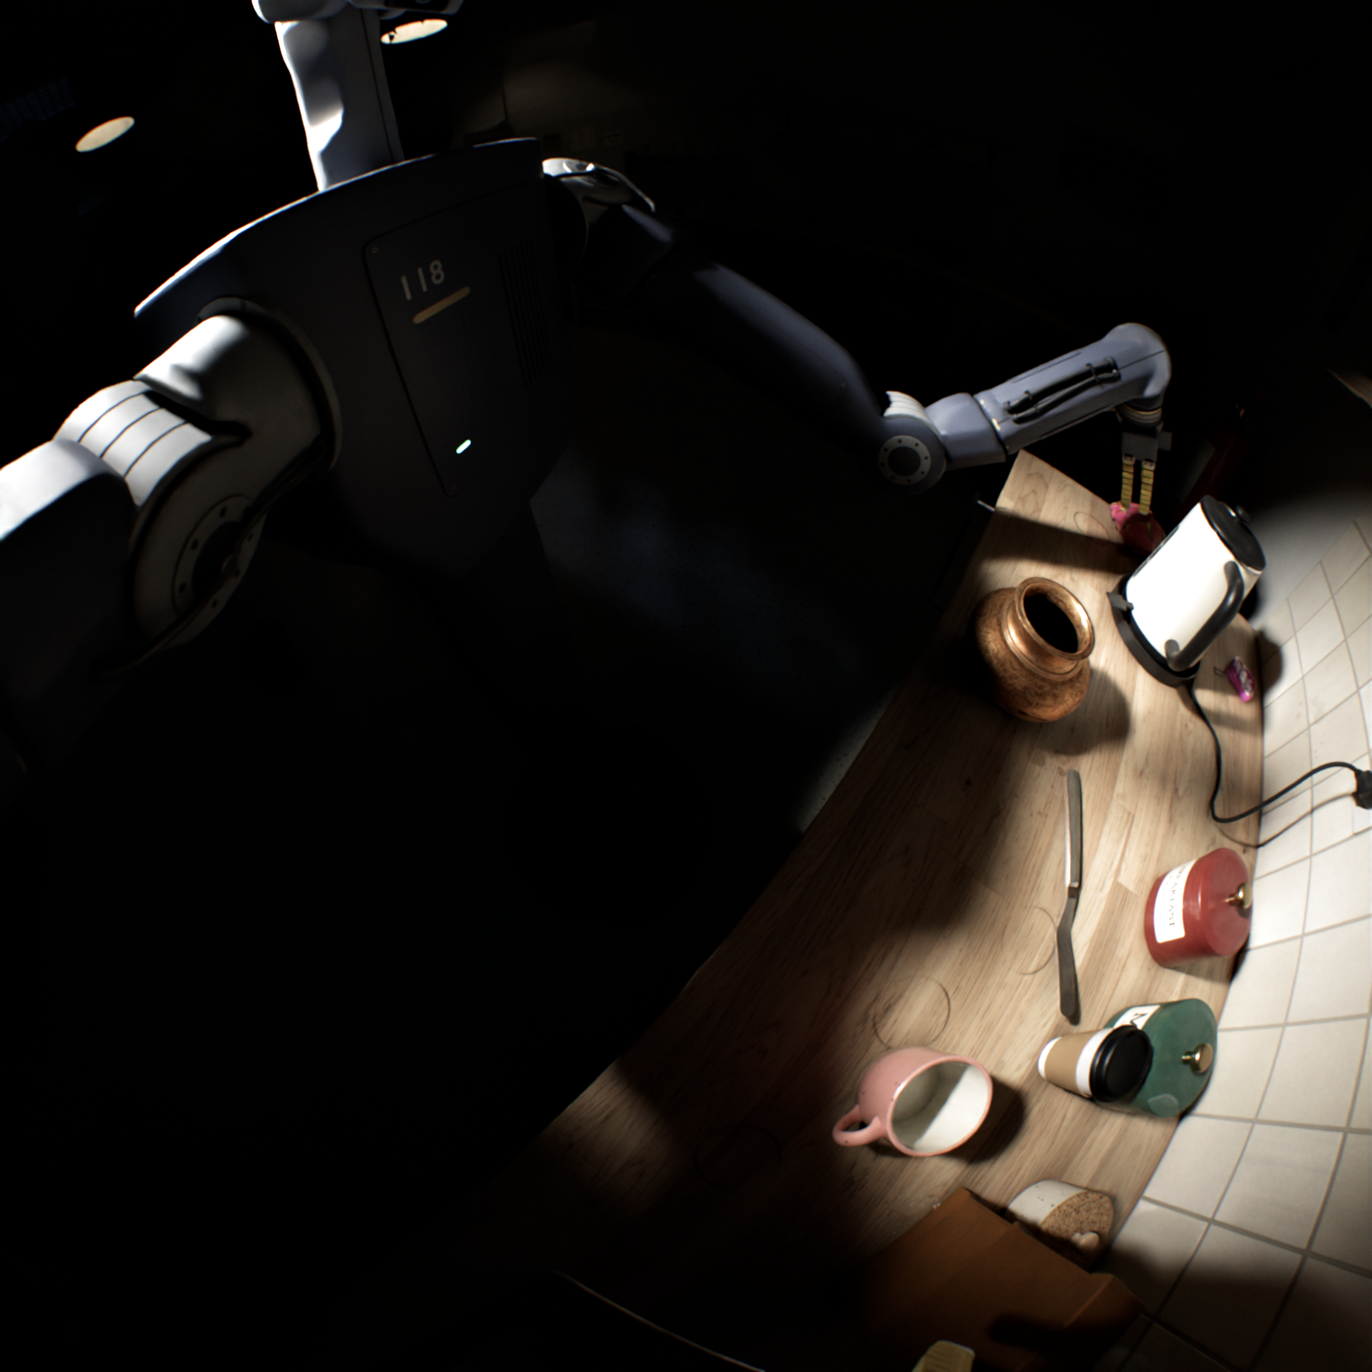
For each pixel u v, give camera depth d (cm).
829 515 191.9
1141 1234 14.2
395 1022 106.6
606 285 40.3
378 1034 104.1
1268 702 44.5
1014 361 177.1
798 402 48.7
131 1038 82.5
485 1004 111.5
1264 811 37.4
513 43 141.6
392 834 134.5
